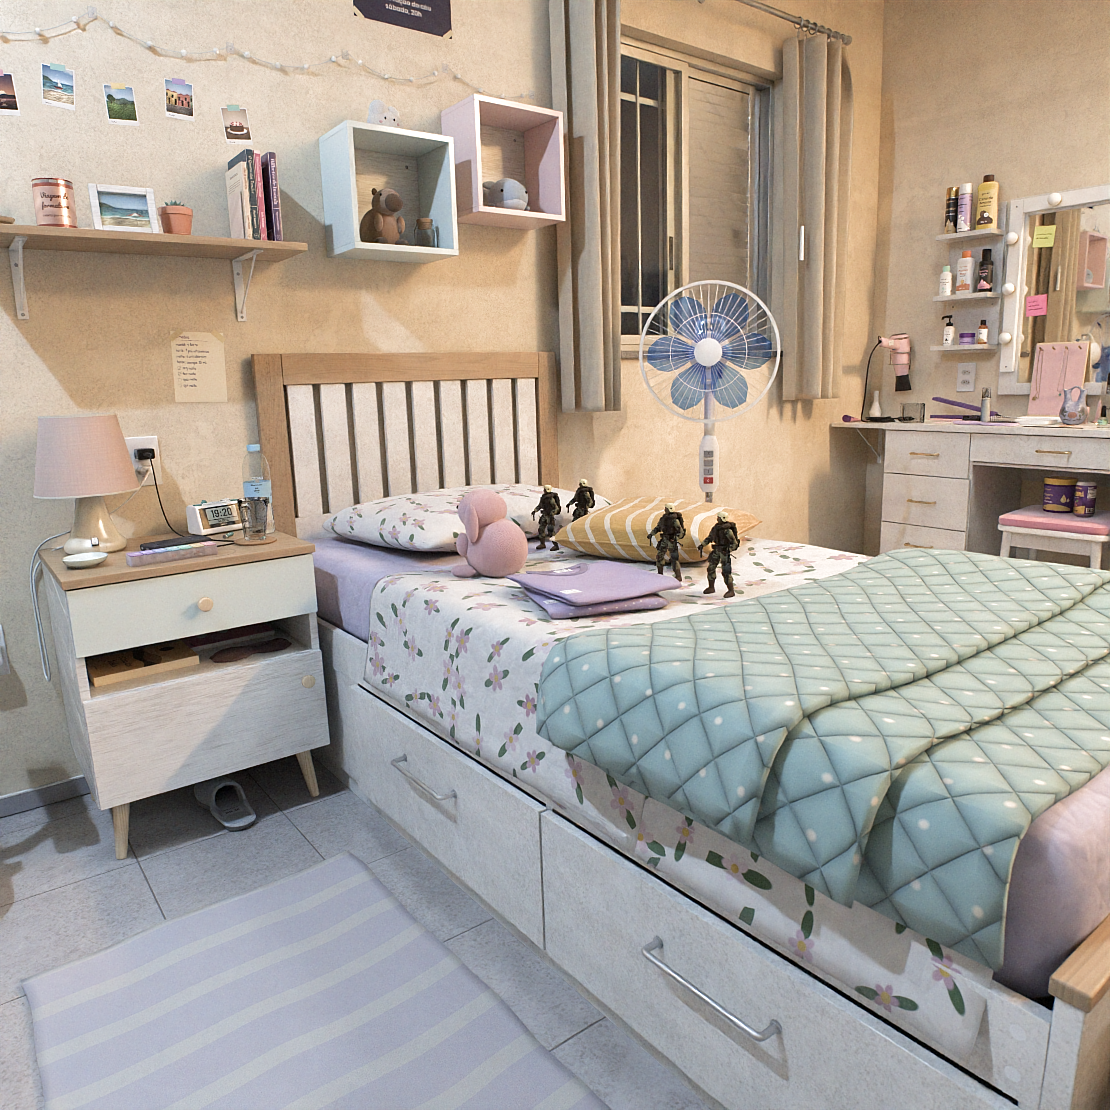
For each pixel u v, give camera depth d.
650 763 0.971
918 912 0.770
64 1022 1.255
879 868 0.797
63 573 1.607
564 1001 1.297
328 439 2.230
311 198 2.137
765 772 0.844
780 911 0.917
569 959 1.264
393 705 1.695
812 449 3.593
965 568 1.489
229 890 1.608
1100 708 0.949
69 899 1.586
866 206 3.585
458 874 1.529
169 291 1.965
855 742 0.829
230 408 2.092
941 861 0.744
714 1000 0.968
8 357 1.787
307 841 1.779
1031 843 0.723
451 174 2.174
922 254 3.505
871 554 3.916
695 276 3.149
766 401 3.359
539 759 1.273
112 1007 1.289
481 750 1.399
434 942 1.423
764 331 3.402
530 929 1.346
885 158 3.569
